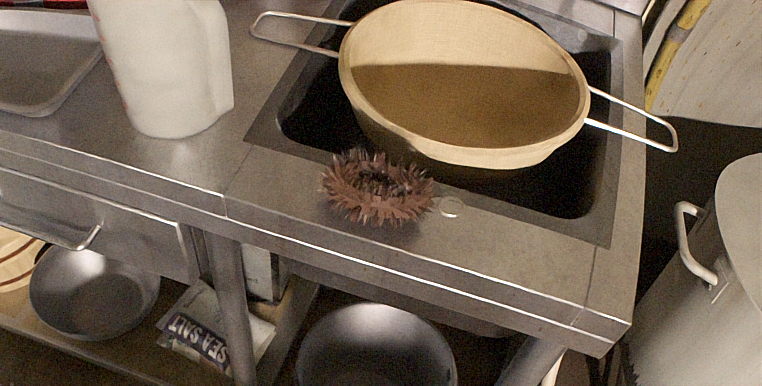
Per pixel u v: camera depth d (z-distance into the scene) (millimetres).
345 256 541
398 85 711
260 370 1142
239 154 561
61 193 646
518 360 620
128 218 634
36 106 560
